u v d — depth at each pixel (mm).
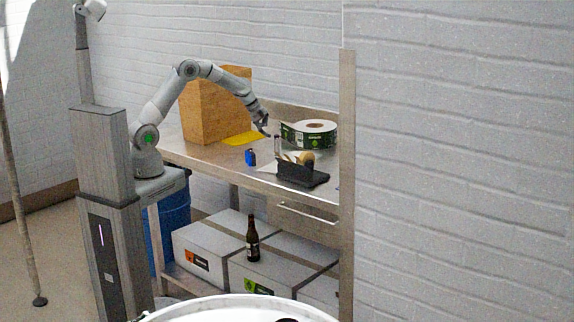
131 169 2116
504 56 1285
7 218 4131
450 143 1441
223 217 3300
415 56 1439
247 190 3557
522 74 1268
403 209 1589
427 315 1629
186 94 2726
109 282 2254
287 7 2974
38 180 4276
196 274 3082
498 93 1320
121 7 3925
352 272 1772
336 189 2246
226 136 2848
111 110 2031
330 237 2229
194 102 2704
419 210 1555
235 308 1636
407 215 1585
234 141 2806
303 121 2787
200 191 3869
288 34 3019
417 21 1407
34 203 4285
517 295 1420
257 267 2785
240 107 2866
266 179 2362
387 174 1593
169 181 2318
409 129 1509
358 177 1662
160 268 3137
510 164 1347
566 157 1248
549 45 1207
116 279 2221
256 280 2760
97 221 2171
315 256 2869
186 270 3143
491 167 1383
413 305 1653
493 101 1334
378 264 1699
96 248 2229
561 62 1199
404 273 1644
